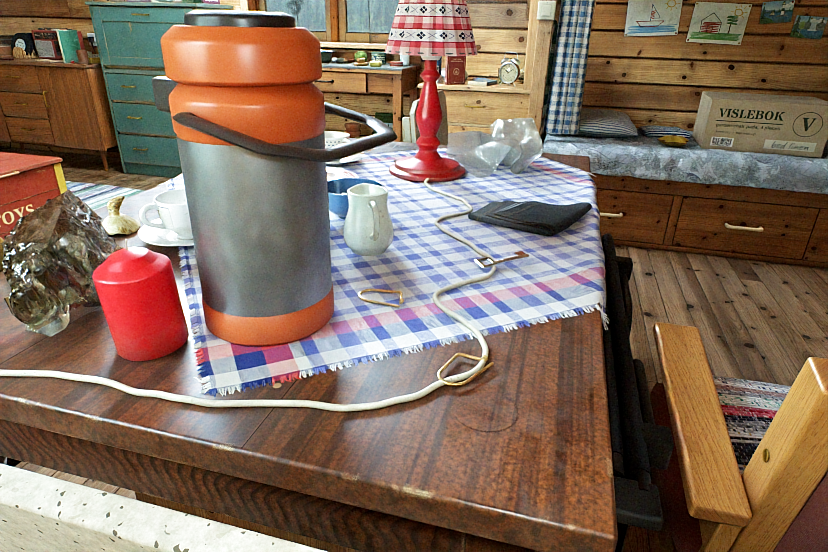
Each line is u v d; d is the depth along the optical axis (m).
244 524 0.829
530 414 0.444
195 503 0.538
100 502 0.255
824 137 2.532
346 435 0.416
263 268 0.490
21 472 0.270
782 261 2.667
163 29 3.414
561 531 0.347
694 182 2.597
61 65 3.672
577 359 0.519
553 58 2.760
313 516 0.498
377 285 0.655
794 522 0.475
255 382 0.471
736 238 2.682
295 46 0.434
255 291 0.498
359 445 0.407
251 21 0.425
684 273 2.537
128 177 3.859
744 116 2.600
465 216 0.899
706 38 3.002
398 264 0.713
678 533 0.705
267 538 0.239
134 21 3.440
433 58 1.046
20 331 0.544
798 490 0.446
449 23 0.977
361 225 0.712
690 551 0.677
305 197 0.487
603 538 0.340
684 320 2.124
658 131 2.951
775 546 0.492
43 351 0.512
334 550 0.796
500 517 0.356
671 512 0.737
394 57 3.461
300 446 0.405
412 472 0.383
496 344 0.540
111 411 0.436
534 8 2.589
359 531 0.489
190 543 0.238
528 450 0.406
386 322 0.574
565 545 0.351
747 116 2.596
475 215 0.875
